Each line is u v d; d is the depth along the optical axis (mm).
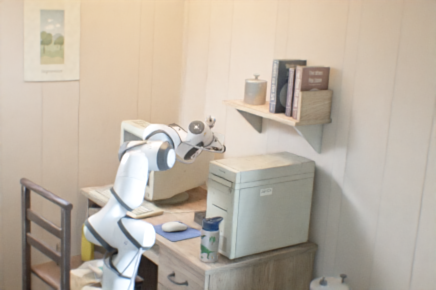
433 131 2412
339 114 2785
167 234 2937
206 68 3538
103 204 3300
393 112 2554
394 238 2601
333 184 2848
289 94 2786
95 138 3520
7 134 3251
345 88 2745
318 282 2557
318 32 2843
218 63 3447
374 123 2635
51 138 3383
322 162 2891
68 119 3411
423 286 2506
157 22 3570
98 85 3461
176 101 3747
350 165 2759
